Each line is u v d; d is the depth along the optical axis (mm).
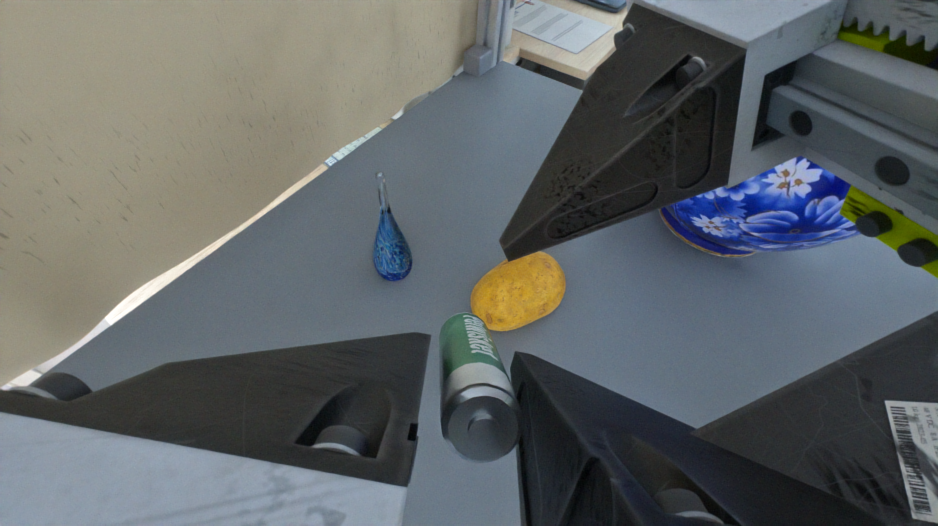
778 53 83
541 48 1096
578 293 461
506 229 107
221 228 493
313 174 760
